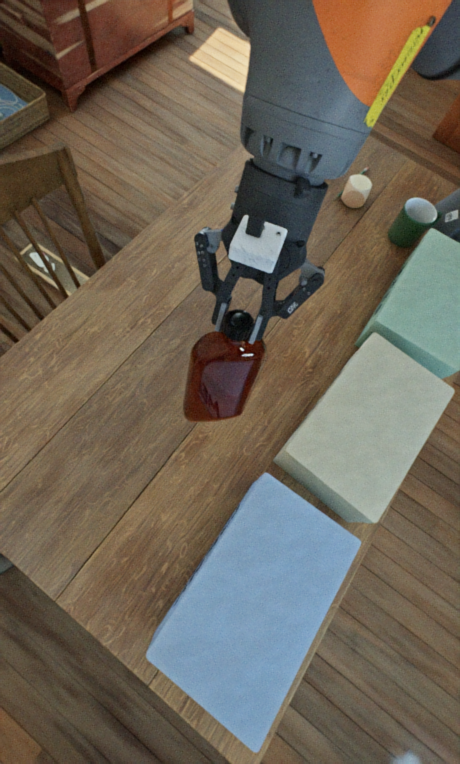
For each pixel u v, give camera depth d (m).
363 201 1.002
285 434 0.780
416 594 1.386
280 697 0.523
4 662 1.192
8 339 1.584
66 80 1.978
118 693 1.192
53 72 1.965
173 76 2.314
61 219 1.837
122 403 0.769
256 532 0.598
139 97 2.213
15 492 0.687
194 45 2.446
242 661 0.533
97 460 0.723
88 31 1.924
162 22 2.258
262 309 0.398
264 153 0.292
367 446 0.668
